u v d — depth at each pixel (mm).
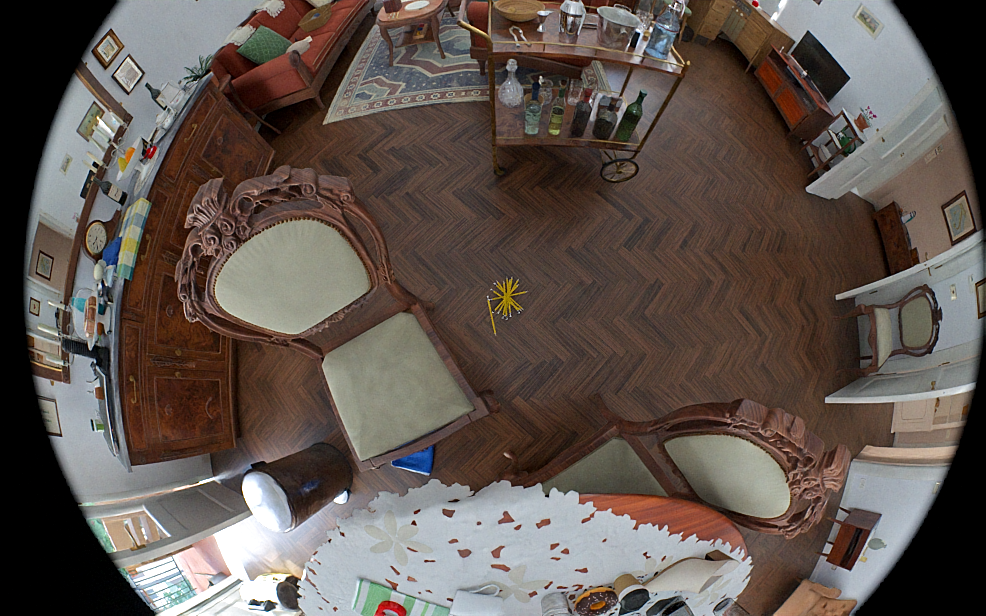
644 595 315
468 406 811
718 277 1397
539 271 1400
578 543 445
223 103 933
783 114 1648
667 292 1376
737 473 421
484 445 1204
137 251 538
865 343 1180
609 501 471
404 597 386
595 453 779
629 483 711
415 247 1429
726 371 1269
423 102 1679
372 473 1153
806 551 775
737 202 1525
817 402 1176
